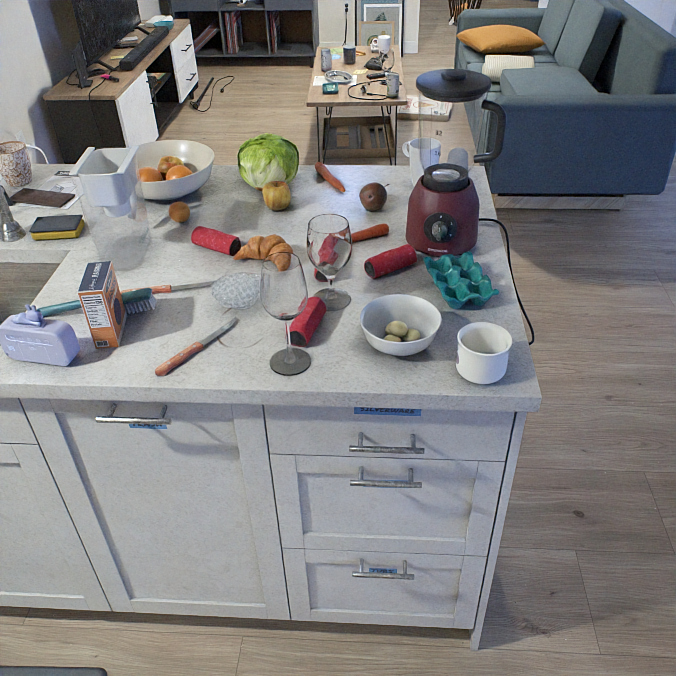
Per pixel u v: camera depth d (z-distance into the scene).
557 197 3.503
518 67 3.720
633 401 2.414
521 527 2.004
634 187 3.210
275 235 1.479
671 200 3.618
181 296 1.393
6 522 1.511
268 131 4.545
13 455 1.352
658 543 1.950
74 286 1.433
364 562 1.504
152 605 1.679
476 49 4.212
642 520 2.013
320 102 3.661
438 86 1.284
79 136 3.699
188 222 1.646
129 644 1.751
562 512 2.043
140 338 1.285
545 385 2.491
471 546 1.441
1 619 1.814
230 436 1.287
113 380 1.191
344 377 1.182
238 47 5.689
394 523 1.421
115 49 4.227
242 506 1.419
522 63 3.732
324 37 5.885
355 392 1.152
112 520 1.480
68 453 1.336
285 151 1.703
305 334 1.233
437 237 1.417
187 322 1.321
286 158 1.705
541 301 2.913
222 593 1.637
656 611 1.786
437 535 1.438
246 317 1.330
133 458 1.345
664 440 2.263
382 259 1.415
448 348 1.238
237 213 1.677
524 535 1.982
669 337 2.696
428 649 1.721
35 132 3.623
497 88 3.706
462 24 4.585
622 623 1.763
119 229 1.627
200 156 1.827
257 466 1.324
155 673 1.690
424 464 1.289
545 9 4.525
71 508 1.449
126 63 3.830
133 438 1.308
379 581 1.561
